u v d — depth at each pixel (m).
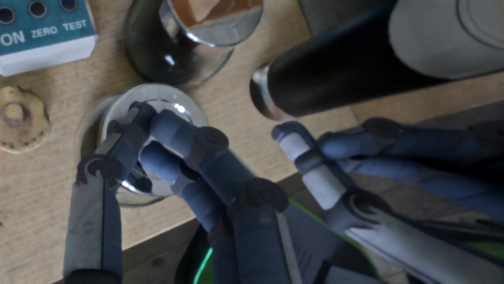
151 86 0.222
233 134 0.334
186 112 0.224
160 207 0.312
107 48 0.319
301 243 1.033
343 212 0.178
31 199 0.292
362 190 0.182
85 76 0.312
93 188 0.136
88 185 0.138
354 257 1.060
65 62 0.304
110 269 0.115
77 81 0.310
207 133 0.154
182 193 0.170
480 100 0.383
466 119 1.496
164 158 0.174
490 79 0.386
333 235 1.056
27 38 0.264
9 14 0.262
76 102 0.308
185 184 0.168
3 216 0.286
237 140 0.334
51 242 0.291
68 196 0.298
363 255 1.066
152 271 1.201
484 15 0.225
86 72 0.313
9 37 0.262
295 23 0.361
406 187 1.430
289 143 0.206
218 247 0.146
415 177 0.209
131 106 0.186
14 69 0.282
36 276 0.286
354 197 0.179
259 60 0.348
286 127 0.209
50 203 0.294
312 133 0.351
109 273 0.116
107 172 0.142
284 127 0.209
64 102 0.306
